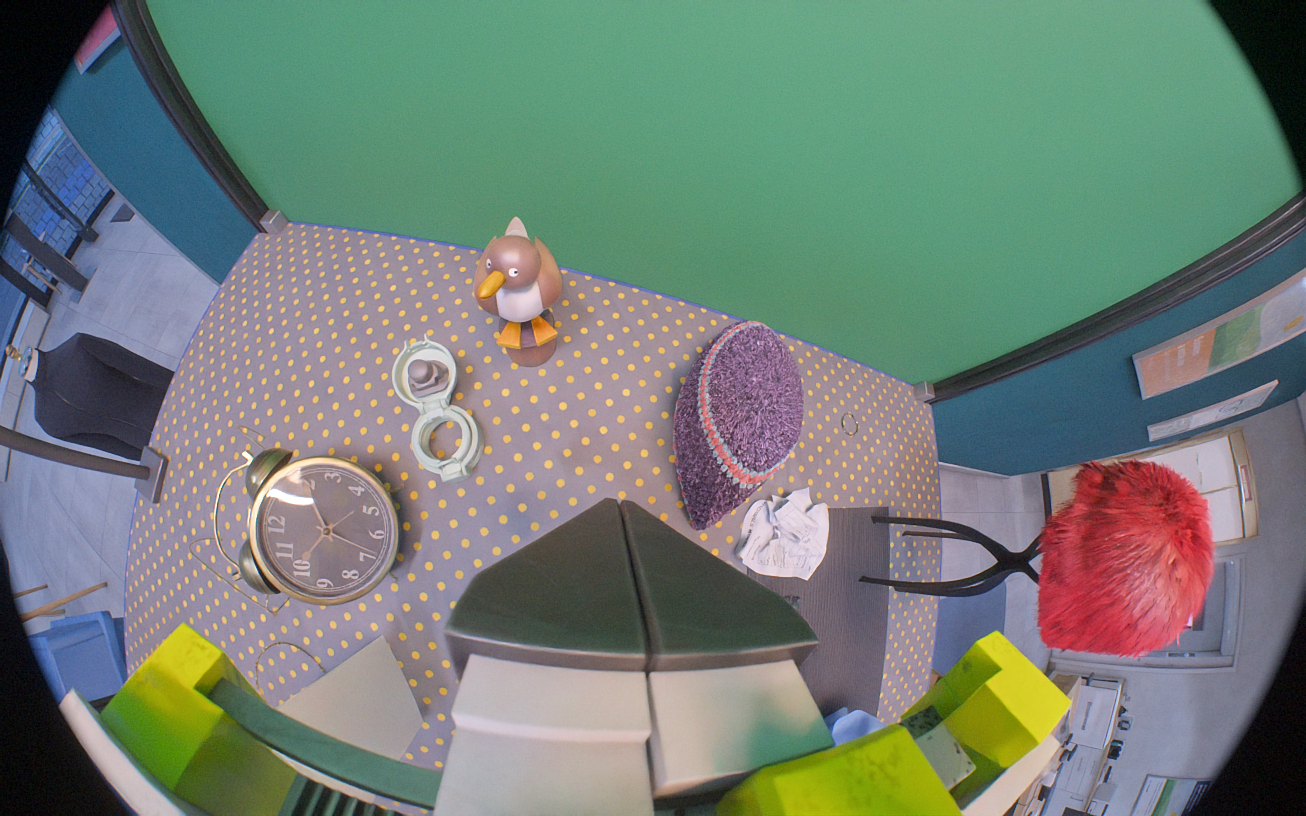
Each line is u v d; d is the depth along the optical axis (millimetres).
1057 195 137
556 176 251
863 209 230
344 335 271
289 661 150
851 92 145
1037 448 1080
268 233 264
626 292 384
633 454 323
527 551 51
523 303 218
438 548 243
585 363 341
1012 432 935
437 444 272
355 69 130
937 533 334
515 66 156
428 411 248
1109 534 100
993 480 1826
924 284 286
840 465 390
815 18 109
